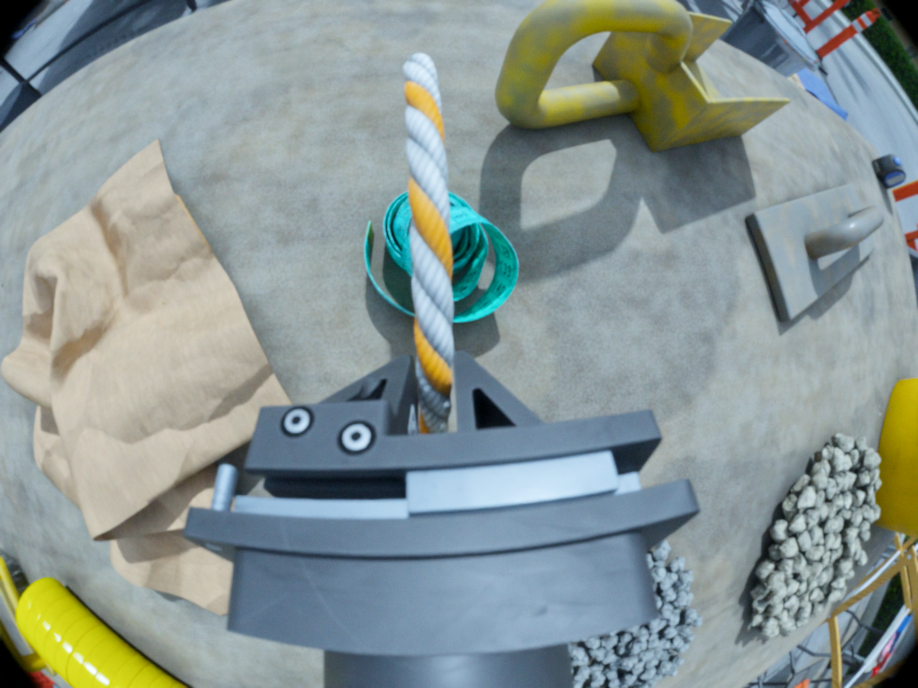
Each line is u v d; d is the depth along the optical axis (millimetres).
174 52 187
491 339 205
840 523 204
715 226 232
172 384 140
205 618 168
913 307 310
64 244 141
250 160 193
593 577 56
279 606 53
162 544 156
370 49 208
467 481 69
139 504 127
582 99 199
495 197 210
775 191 249
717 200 235
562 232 214
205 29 192
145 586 139
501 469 71
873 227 188
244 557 59
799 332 241
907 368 292
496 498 67
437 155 98
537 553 60
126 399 132
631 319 217
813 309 246
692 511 58
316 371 192
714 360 224
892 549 1205
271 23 200
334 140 201
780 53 883
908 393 240
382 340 197
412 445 73
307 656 176
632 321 217
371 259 199
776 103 177
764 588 205
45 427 153
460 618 53
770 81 271
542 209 214
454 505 66
